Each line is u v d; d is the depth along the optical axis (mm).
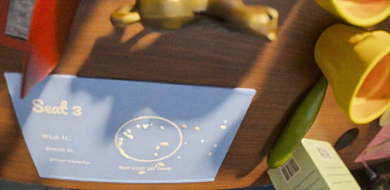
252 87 285
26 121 245
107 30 207
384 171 2787
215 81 268
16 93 219
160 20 151
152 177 357
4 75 206
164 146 316
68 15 167
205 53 243
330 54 229
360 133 431
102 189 363
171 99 268
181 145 321
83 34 204
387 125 445
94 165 316
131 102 260
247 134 339
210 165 365
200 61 248
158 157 328
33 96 227
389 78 220
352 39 204
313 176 324
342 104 211
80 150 292
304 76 291
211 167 369
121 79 241
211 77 264
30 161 293
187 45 234
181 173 364
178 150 326
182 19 153
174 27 156
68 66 220
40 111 241
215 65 255
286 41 252
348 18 135
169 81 256
